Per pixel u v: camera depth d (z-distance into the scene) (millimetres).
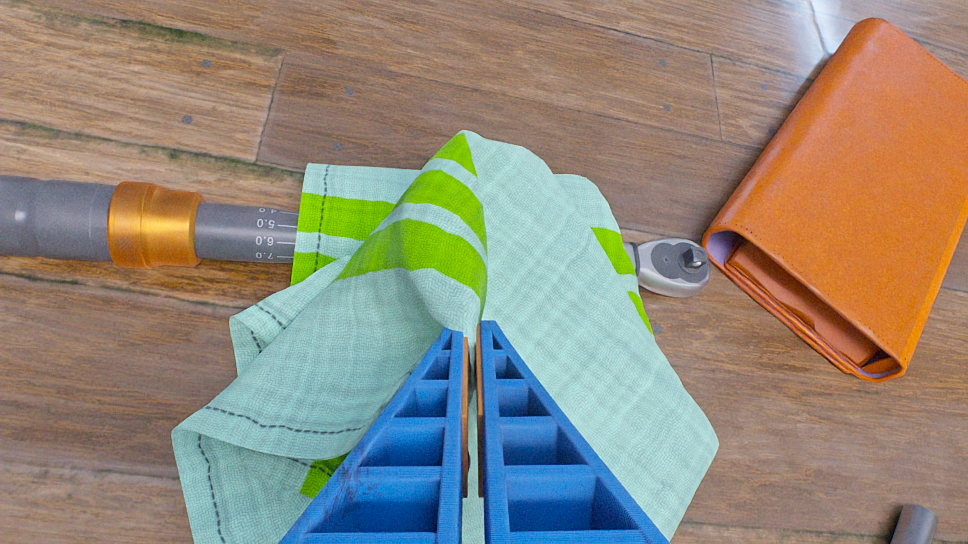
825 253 249
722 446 233
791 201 256
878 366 249
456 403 111
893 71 311
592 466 92
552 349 212
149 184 197
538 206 217
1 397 185
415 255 160
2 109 222
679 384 215
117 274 208
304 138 246
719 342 251
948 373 273
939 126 301
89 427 187
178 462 186
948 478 250
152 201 191
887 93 302
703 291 260
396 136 256
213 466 190
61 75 233
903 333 242
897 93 304
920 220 270
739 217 249
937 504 244
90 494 180
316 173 217
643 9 325
